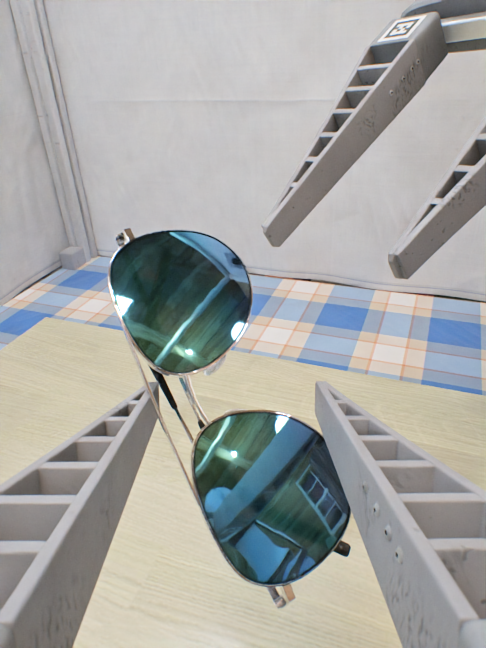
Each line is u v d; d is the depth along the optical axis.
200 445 0.158
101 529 0.105
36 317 0.671
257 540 0.154
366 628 0.309
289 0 0.557
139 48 0.648
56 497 0.096
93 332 0.628
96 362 0.571
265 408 0.488
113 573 0.348
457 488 0.103
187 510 0.390
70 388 0.532
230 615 0.320
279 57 0.590
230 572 0.345
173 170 0.720
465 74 0.533
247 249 0.737
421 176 0.597
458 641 0.065
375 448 0.126
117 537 0.373
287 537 0.157
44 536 0.096
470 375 0.517
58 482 0.111
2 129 0.671
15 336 0.632
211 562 0.352
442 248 0.634
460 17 0.241
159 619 0.320
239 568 0.151
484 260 0.622
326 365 0.545
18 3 0.644
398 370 0.531
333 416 0.148
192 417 0.483
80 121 0.730
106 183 0.768
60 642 0.080
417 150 0.584
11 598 0.068
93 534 0.099
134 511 0.392
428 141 0.576
